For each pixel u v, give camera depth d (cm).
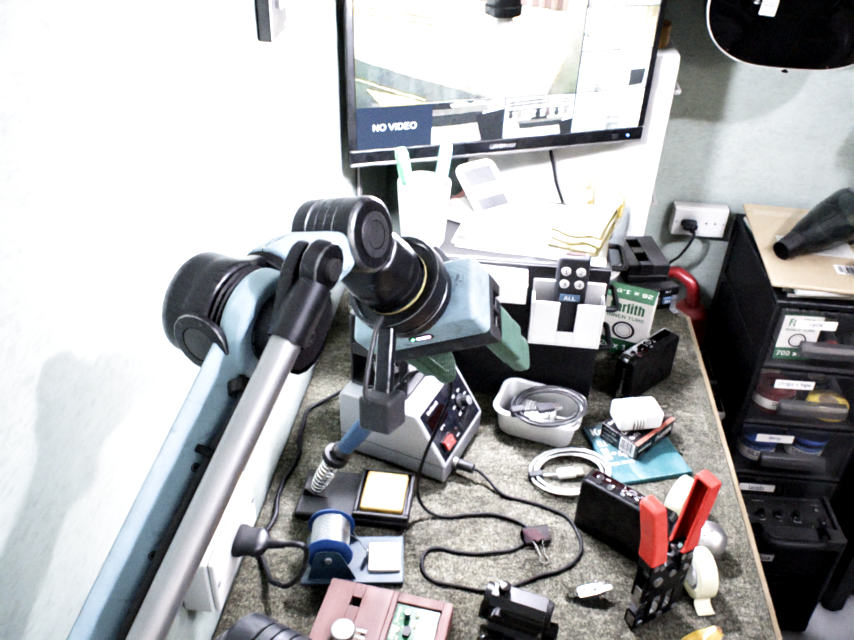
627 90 135.7
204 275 39.5
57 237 48.5
